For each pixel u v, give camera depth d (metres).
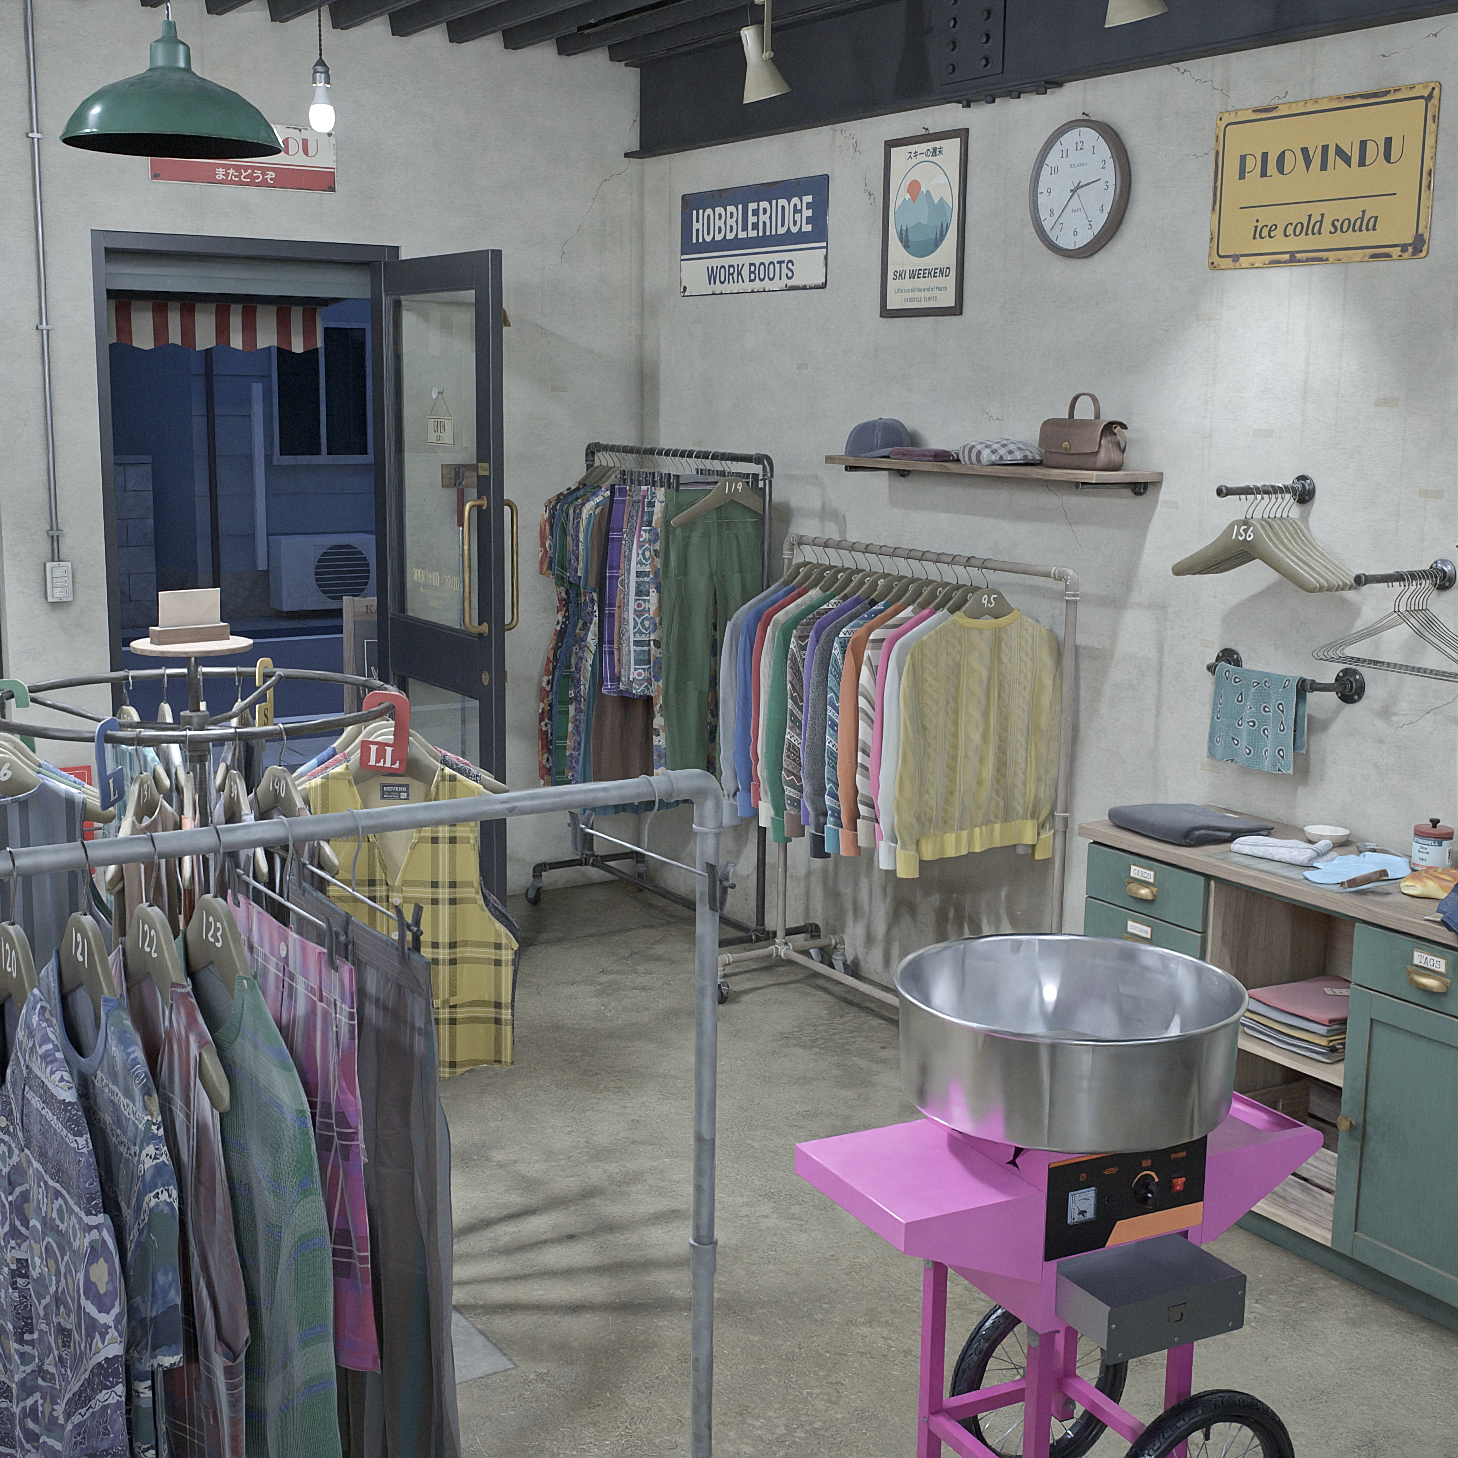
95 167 5.692
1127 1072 2.591
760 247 6.095
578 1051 5.258
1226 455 4.536
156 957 1.868
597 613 6.267
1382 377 4.144
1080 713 5.037
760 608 5.335
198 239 5.908
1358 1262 3.942
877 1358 3.619
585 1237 4.115
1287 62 4.287
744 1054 5.252
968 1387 3.101
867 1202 2.650
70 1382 1.668
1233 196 4.444
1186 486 4.652
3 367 5.641
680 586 5.877
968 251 5.256
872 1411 3.432
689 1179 4.422
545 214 6.504
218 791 3.758
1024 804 4.991
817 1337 3.696
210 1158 1.855
